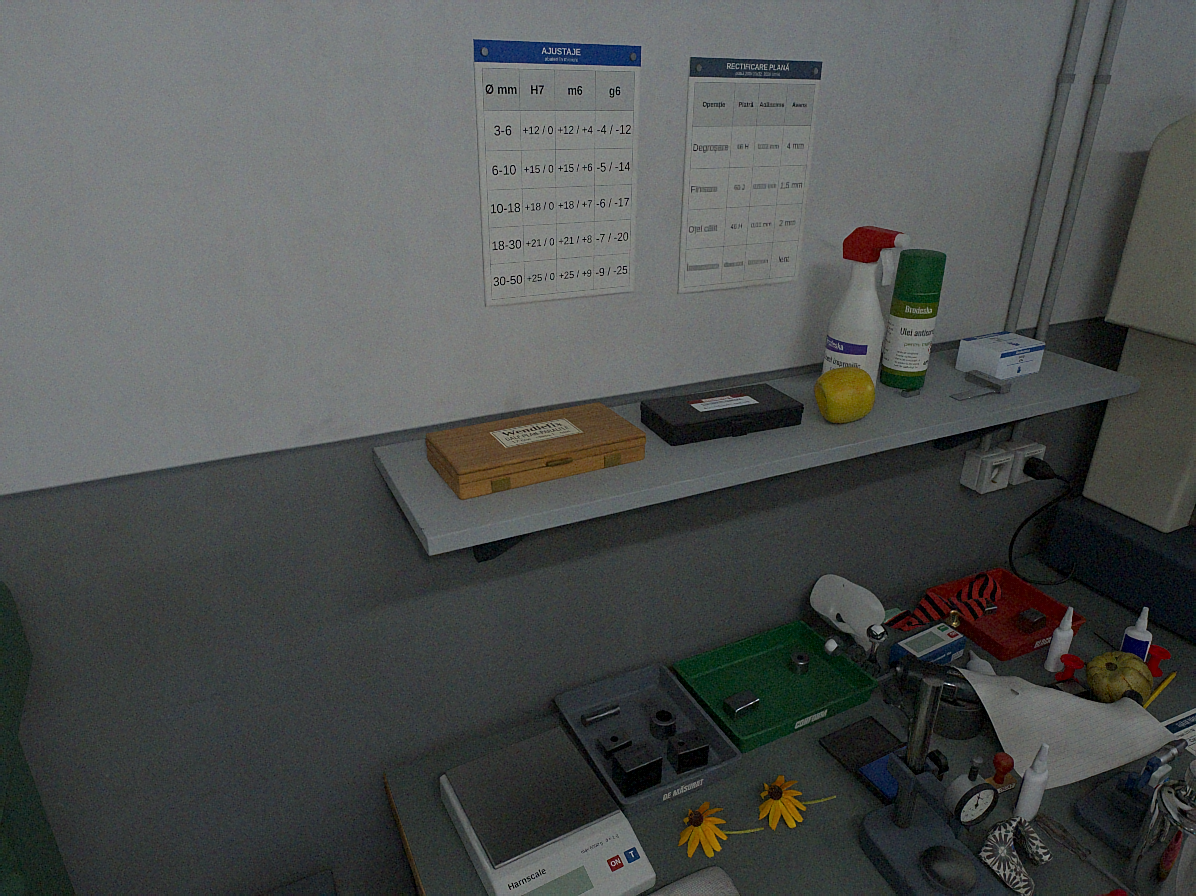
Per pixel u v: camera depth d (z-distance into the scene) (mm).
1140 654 1407
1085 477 1811
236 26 798
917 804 1109
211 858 1140
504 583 1194
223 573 996
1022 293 1450
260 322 909
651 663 1399
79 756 999
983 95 1265
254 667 1062
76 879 1058
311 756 1153
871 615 1531
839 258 1255
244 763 1108
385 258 945
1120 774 1183
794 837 1100
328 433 991
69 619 934
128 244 824
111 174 796
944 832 1068
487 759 1132
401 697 1186
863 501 1495
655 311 1139
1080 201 1461
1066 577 1661
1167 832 967
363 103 874
